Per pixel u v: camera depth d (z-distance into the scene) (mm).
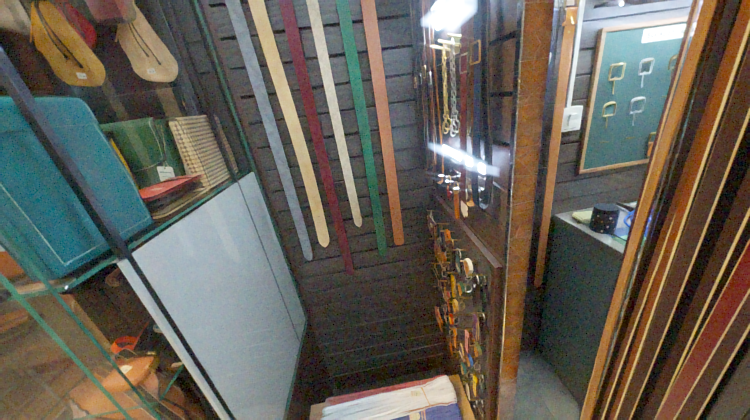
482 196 536
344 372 1299
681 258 260
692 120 289
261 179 894
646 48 858
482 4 368
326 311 1136
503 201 465
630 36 838
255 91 752
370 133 869
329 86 775
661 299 286
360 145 880
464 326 819
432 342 1291
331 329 1190
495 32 400
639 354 350
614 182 1058
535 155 404
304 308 1110
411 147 913
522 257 480
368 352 1265
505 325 545
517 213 442
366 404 867
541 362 1323
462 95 453
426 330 1254
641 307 316
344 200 959
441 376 939
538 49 346
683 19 833
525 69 354
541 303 1278
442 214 852
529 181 421
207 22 715
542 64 354
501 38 401
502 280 523
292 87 789
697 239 244
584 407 527
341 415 845
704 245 272
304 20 729
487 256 544
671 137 267
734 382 246
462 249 655
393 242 1042
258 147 852
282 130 832
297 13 721
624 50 852
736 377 243
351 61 754
